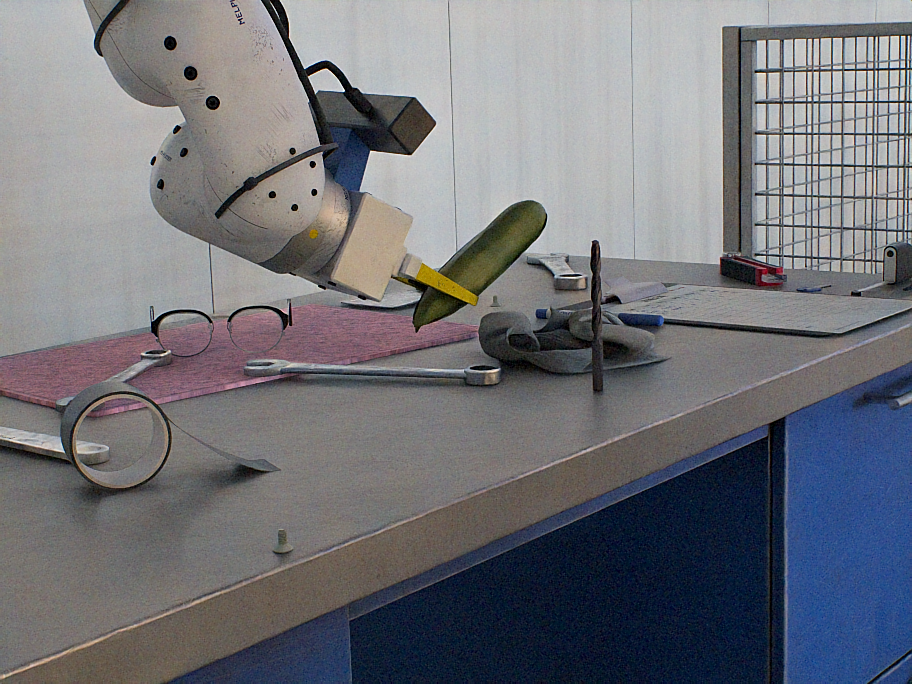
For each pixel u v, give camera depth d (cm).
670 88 548.5
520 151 483.7
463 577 177.0
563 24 495.8
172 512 103.7
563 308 176.0
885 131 690.0
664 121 547.2
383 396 136.1
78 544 97.6
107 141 360.7
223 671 94.9
